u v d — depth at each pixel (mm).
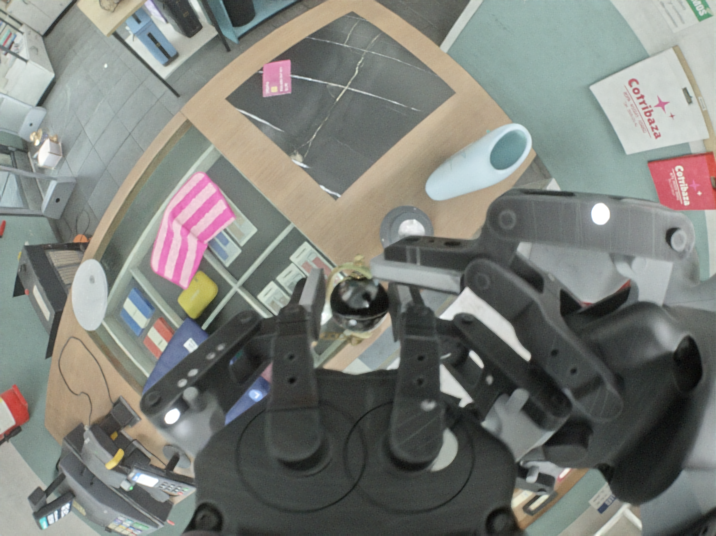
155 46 732
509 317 65
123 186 383
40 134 790
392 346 1115
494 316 602
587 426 53
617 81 504
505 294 64
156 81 1102
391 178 445
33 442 287
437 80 430
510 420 59
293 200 431
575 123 925
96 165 1110
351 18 393
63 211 1093
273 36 384
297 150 420
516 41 807
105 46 937
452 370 96
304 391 60
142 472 316
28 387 413
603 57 496
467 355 95
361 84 417
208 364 71
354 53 406
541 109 1057
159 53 794
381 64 415
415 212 435
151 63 899
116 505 302
